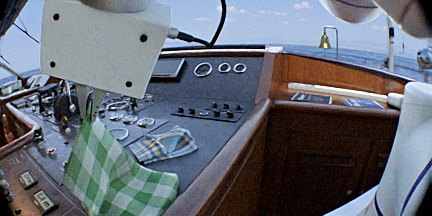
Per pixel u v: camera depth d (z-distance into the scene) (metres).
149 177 0.346
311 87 1.102
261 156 0.813
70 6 0.113
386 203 0.170
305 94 0.988
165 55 1.204
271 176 0.925
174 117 0.720
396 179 0.155
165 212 0.259
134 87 0.178
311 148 0.813
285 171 0.892
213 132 0.588
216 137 0.556
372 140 0.691
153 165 0.425
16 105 0.948
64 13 0.115
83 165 0.194
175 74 1.057
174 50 1.276
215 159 0.399
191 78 1.043
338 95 0.995
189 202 0.280
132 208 0.272
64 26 0.122
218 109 0.776
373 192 0.348
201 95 0.960
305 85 1.131
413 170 0.114
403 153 0.152
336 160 0.770
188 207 0.270
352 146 0.731
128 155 0.320
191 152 0.481
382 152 0.670
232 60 1.033
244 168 0.564
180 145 0.502
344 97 0.953
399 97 0.642
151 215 0.263
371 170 0.709
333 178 0.799
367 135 0.691
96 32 0.134
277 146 0.874
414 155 0.123
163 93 1.042
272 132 0.867
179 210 0.263
